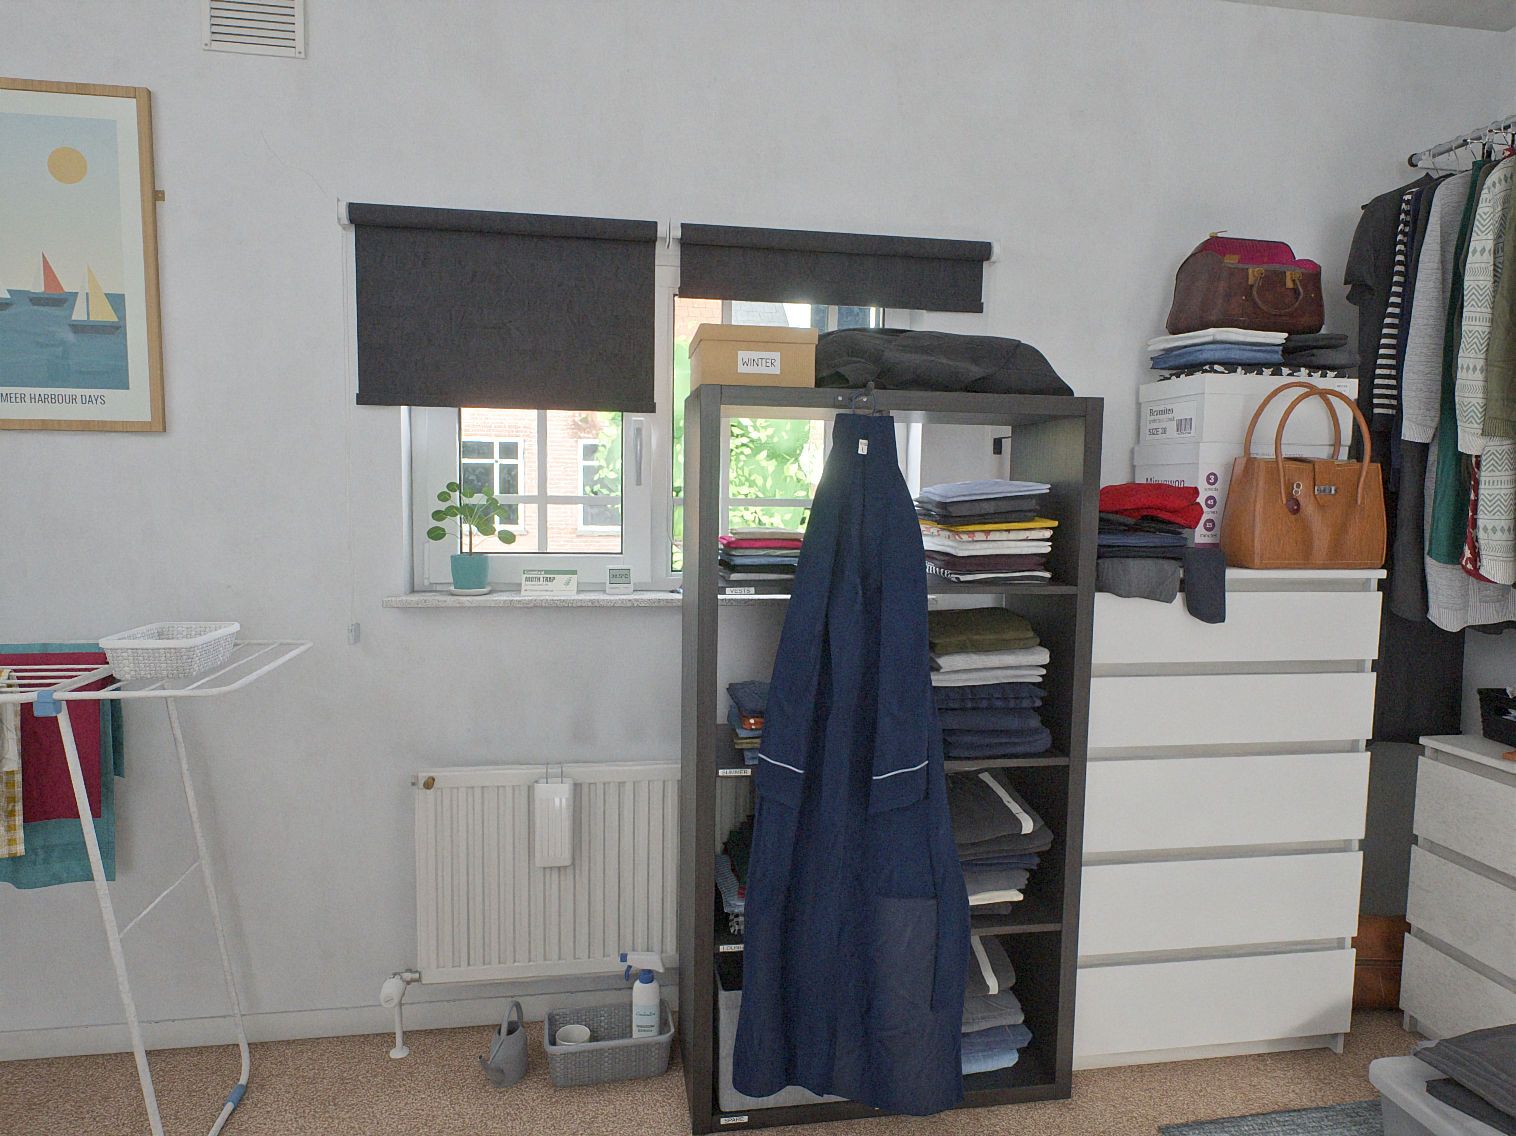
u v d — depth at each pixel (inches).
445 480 88.16
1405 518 86.49
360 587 84.54
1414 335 83.89
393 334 82.35
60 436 79.55
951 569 76.29
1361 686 83.44
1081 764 77.29
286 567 83.38
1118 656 79.35
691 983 75.48
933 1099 72.15
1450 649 97.14
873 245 86.75
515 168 83.56
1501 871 82.42
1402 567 86.69
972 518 75.96
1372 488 82.13
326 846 86.04
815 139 87.61
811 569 66.30
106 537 80.81
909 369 74.37
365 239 81.21
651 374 86.28
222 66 79.09
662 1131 75.25
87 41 77.33
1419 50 96.78
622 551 92.53
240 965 85.73
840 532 67.26
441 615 85.90
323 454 83.06
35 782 70.46
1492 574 80.46
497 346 83.85
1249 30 93.59
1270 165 95.22
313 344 82.14
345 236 80.69
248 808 84.65
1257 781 82.58
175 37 78.34
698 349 73.80
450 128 82.41
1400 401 86.85
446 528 88.55
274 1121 75.66
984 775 84.31
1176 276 91.17
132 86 77.48
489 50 82.36
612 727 89.35
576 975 86.92
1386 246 88.70
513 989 90.02
